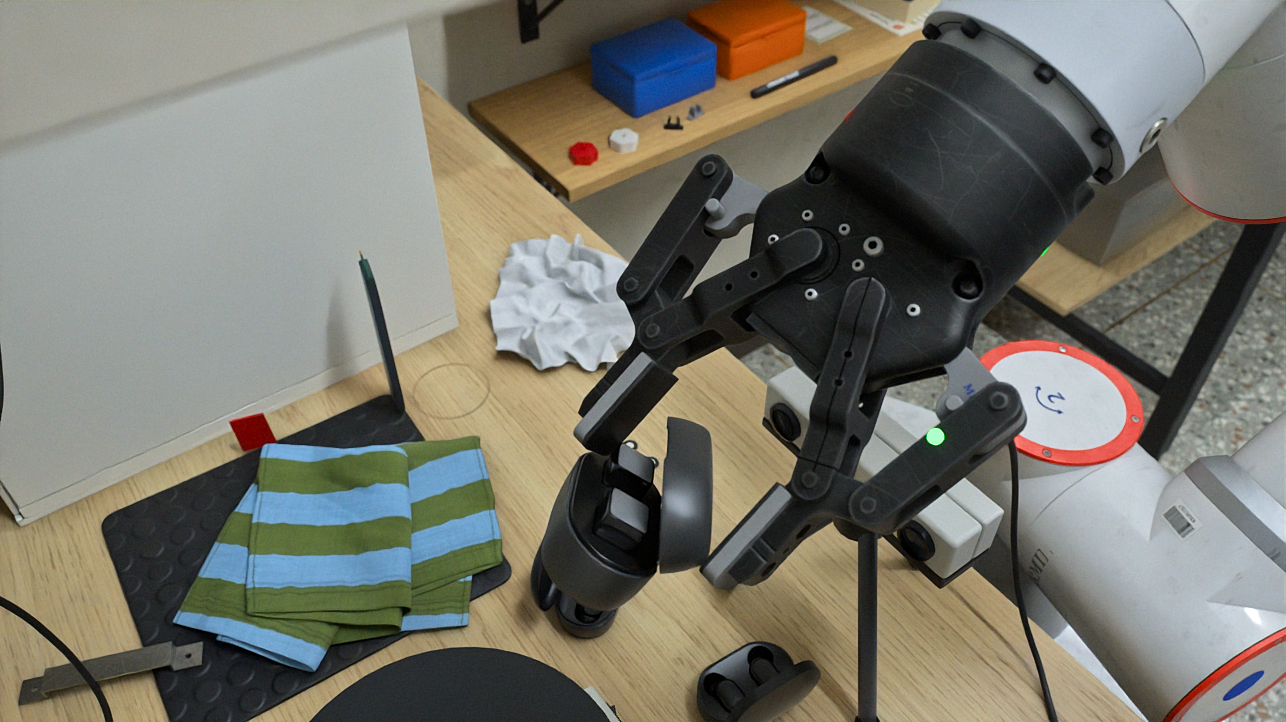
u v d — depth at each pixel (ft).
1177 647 1.981
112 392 2.255
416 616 2.130
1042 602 2.572
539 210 3.150
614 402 1.134
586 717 1.862
